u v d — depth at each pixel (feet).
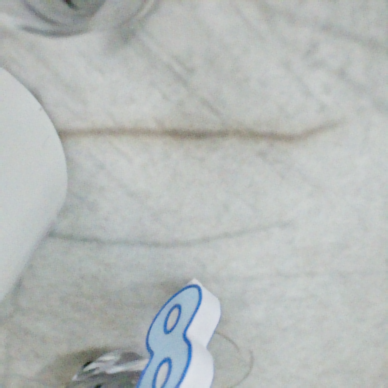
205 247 0.582
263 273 0.594
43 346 0.702
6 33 0.468
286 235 0.562
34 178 0.424
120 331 0.671
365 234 0.551
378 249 0.560
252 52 0.456
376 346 0.641
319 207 0.538
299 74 0.463
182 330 0.499
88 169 0.540
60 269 0.621
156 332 0.556
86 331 0.677
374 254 0.564
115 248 0.595
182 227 0.569
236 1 0.434
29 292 0.648
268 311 0.626
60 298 0.648
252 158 0.514
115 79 0.482
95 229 0.583
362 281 0.587
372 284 0.588
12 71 0.488
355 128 0.486
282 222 0.553
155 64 0.471
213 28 0.448
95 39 0.463
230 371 0.694
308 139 0.497
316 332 0.638
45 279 0.633
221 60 0.463
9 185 0.371
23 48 0.474
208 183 0.535
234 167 0.522
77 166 0.539
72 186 0.553
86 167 0.538
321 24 0.438
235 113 0.490
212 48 0.458
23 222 0.394
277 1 0.431
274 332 0.645
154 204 0.556
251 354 0.671
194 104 0.489
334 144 0.497
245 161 0.517
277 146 0.504
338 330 0.633
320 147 0.500
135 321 0.658
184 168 0.528
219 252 0.584
